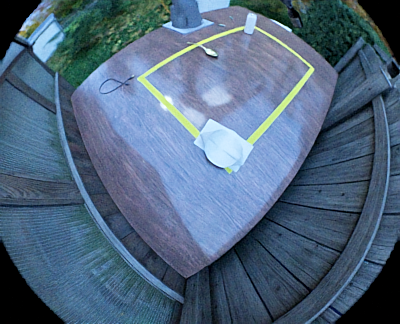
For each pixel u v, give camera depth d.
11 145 0.131
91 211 0.442
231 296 0.345
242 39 0.674
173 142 0.520
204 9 1.249
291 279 0.238
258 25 0.745
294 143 0.511
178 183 0.486
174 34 0.695
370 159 0.231
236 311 0.242
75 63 1.792
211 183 0.484
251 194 0.471
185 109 0.550
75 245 0.245
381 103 0.173
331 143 0.622
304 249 0.313
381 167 0.140
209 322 0.203
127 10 2.437
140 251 0.493
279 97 0.563
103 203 0.550
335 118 0.615
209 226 0.448
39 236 0.127
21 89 0.198
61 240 0.204
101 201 0.547
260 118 0.537
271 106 0.551
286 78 0.595
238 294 0.336
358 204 0.208
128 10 2.339
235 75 0.591
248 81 0.583
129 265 0.385
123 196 0.475
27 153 0.226
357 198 0.227
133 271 0.370
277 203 0.785
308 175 0.682
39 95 0.395
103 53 1.715
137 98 0.572
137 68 0.622
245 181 0.482
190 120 0.539
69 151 0.516
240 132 0.524
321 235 0.292
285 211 0.636
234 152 0.491
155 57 0.637
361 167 0.275
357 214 0.189
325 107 0.557
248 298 0.283
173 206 0.467
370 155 0.238
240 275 0.453
